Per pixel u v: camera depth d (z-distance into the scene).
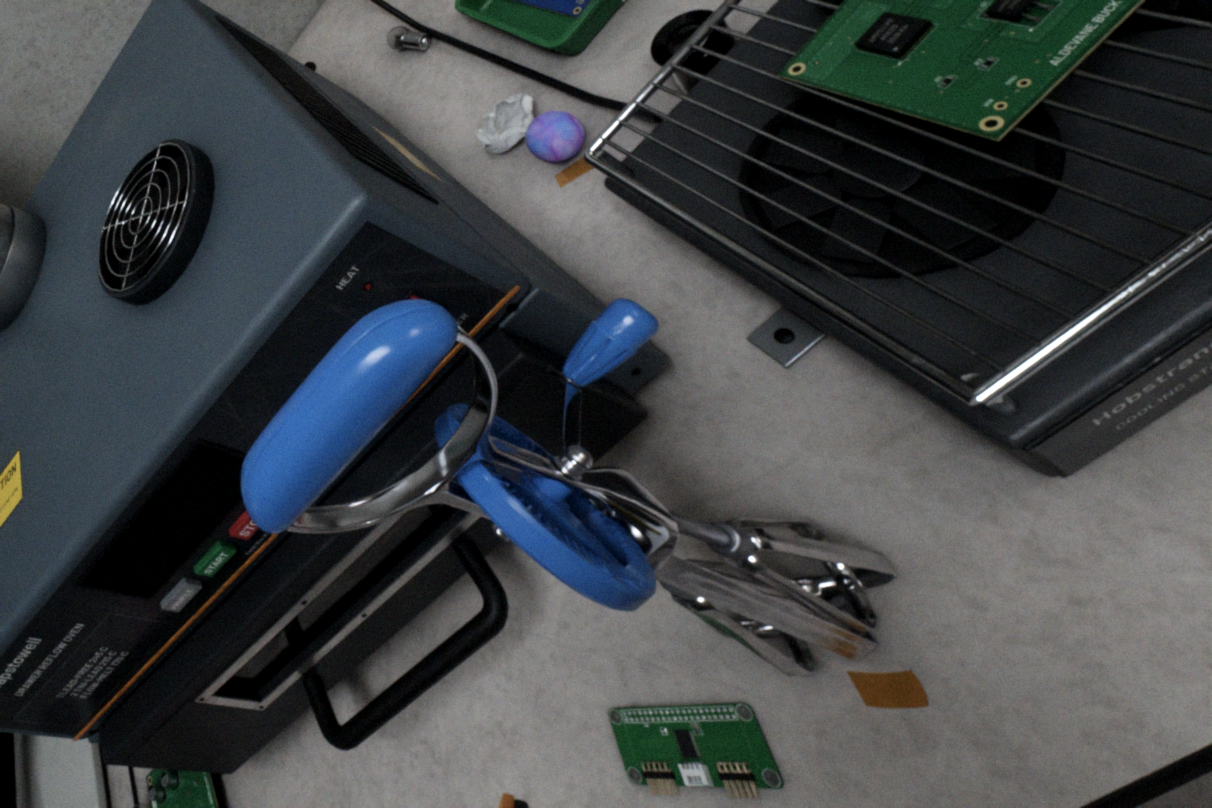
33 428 0.480
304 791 0.490
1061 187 0.247
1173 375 0.244
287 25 0.875
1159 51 0.240
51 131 0.891
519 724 0.398
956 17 0.286
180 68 0.506
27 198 0.932
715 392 0.382
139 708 0.452
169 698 0.434
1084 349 0.250
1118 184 0.258
